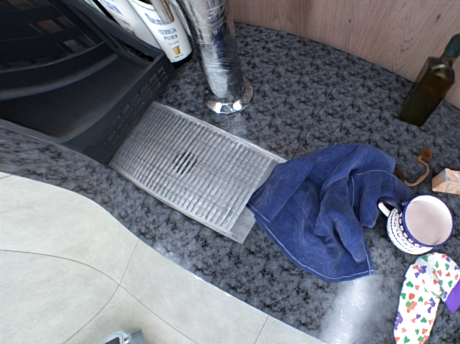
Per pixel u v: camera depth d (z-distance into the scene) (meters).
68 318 1.189
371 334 0.442
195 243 0.470
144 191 0.493
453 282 0.472
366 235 0.497
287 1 0.542
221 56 0.422
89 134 0.425
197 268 0.457
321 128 0.565
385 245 0.494
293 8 0.559
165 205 0.487
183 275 1.306
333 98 0.592
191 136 0.565
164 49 0.534
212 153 0.556
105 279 1.244
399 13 0.458
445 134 0.587
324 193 0.487
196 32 0.352
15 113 0.514
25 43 0.523
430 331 0.448
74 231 1.315
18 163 0.492
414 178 0.543
